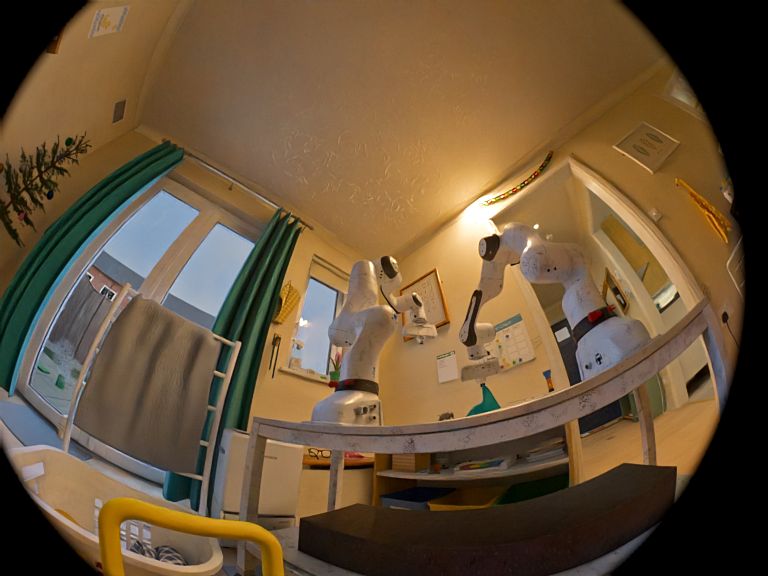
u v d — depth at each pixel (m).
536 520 0.130
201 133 1.361
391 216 2.043
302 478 0.691
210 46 0.756
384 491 0.820
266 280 1.399
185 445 0.447
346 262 2.300
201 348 0.651
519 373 0.927
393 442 0.280
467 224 1.781
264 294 1.240
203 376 0.627
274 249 1.573
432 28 0.736
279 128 1.420
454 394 1.186
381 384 1.719
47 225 0.385
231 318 1.154
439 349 1.458
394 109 1.288
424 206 1.926
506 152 1.390
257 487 0.342
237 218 1.732
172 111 1.125
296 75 1.088
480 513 0.251
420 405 1.333
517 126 1.187
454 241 1.830
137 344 0.502
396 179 1.747
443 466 0.814
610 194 0.696
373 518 0.317
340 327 0.702
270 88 1.151
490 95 1.056
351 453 1.090
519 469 0.435
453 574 0.098
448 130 1.358
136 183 0.903
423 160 1.587
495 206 1.582
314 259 2.028
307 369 1.441
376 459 0.921
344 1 0.614
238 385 0.895
